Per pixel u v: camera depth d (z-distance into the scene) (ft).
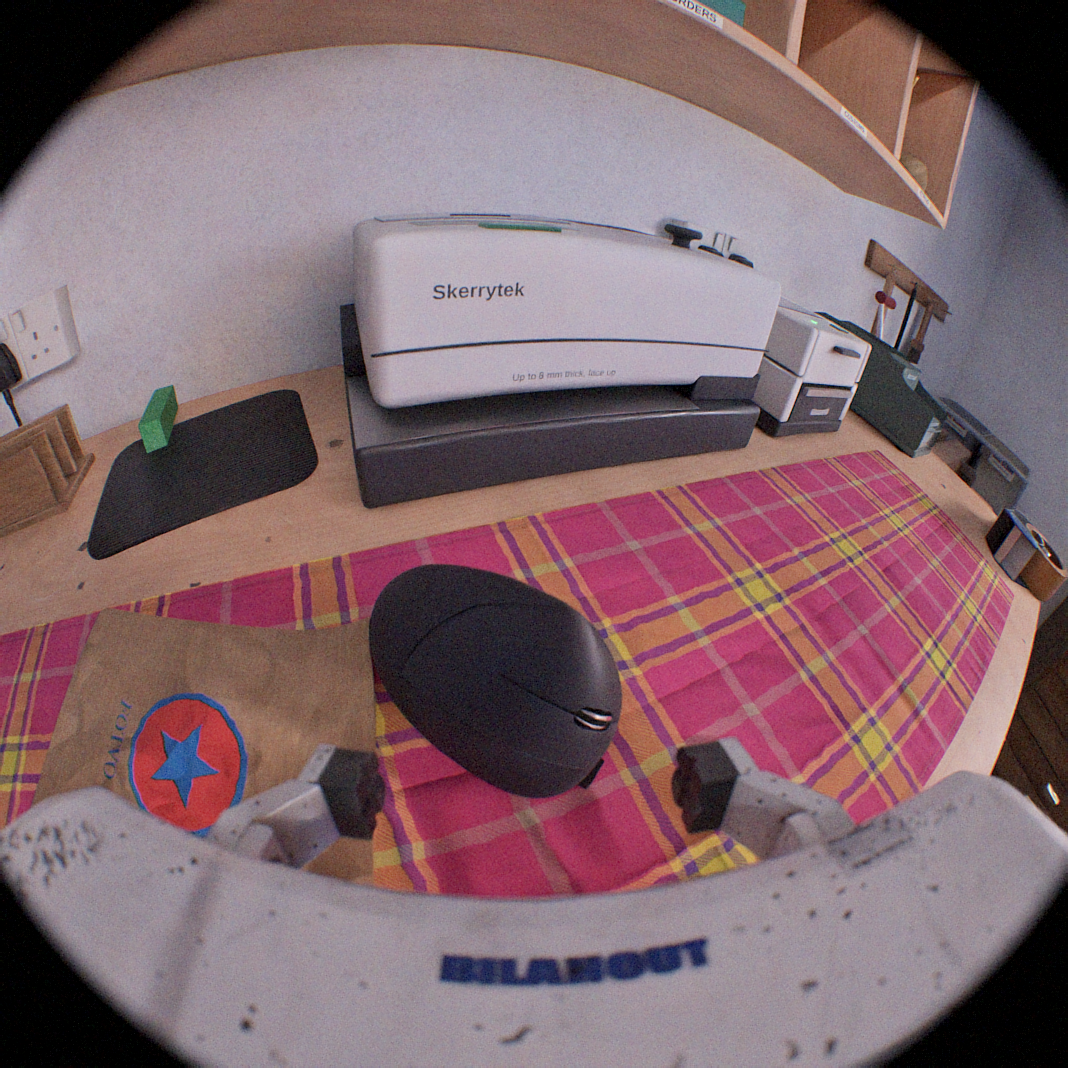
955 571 0.964
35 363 0.683
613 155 1.248
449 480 0.893
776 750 0.576
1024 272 2.228
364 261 0.605
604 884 0.429
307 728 0.535
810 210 1.641
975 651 0.724
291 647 0.621
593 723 0.467
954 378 3.958
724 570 0.862
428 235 0.601
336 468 0.983
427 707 0.507
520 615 0.464
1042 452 2.837
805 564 0.904
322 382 1.325
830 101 0.612
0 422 0.723
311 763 0.275
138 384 1.094
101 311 0.824
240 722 0.513
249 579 0.711
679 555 0.881
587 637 0.455
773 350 1.234
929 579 0.918
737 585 0.835
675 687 0.658
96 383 0.971
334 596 0.717
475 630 0.483
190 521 0.791
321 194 1.012
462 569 0.519
